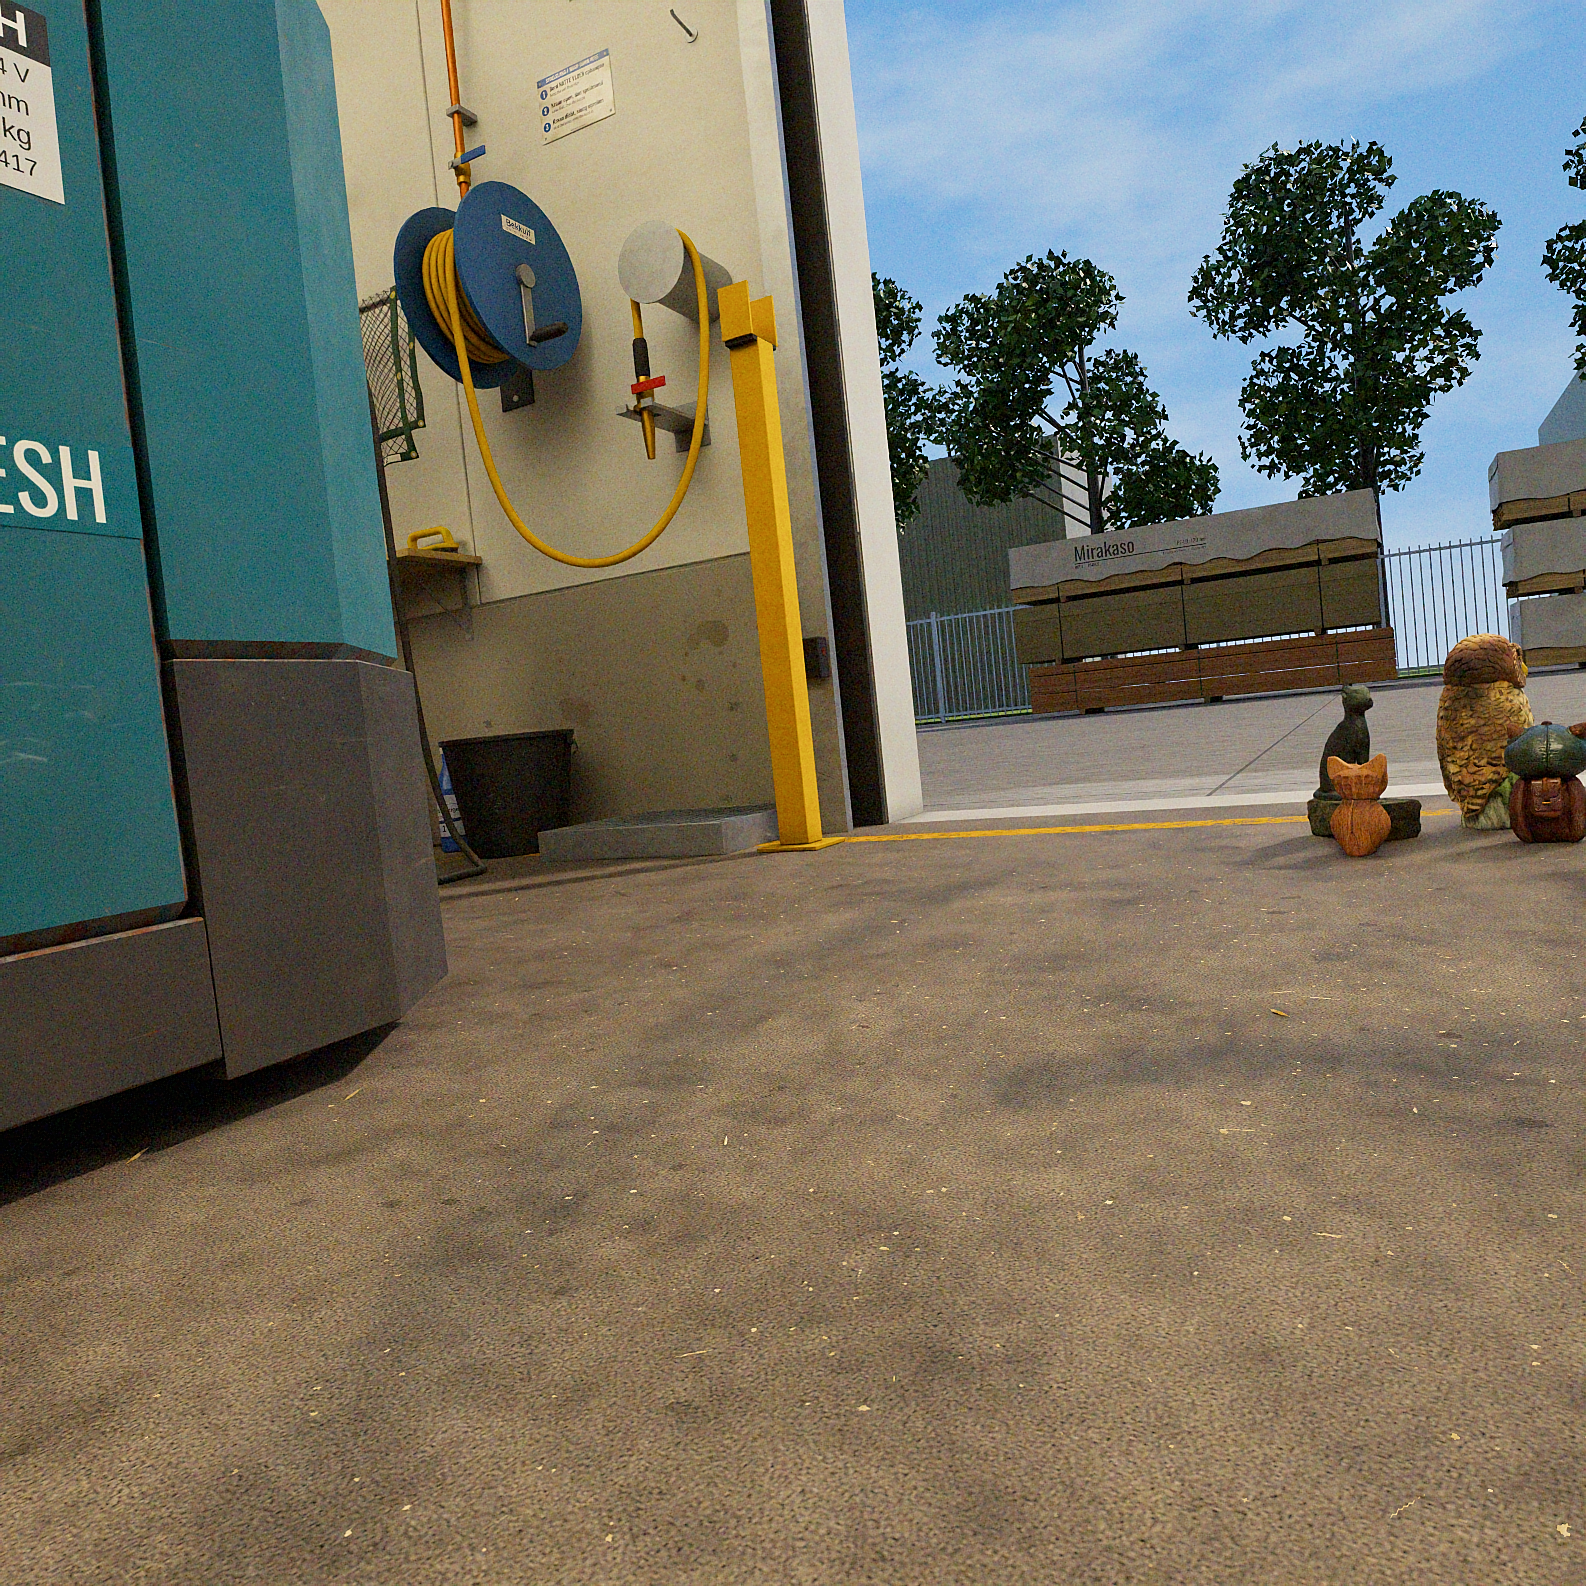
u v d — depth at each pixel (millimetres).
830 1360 378
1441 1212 433
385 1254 494
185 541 678
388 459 2646
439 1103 709
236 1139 675
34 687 595
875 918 1213
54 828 599
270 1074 817
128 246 655
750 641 2391
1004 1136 561
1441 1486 286
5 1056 569
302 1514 322
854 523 2238
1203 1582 264
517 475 2651
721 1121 625
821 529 2176
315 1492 332
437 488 2776
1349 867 1222
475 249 2174
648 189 2406
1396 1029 660
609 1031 847
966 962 957
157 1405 387
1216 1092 590
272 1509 325
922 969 948
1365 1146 502
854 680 2267
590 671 2602
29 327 602
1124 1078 627
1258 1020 707
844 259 2273
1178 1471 304
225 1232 535
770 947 1111
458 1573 293
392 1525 314
